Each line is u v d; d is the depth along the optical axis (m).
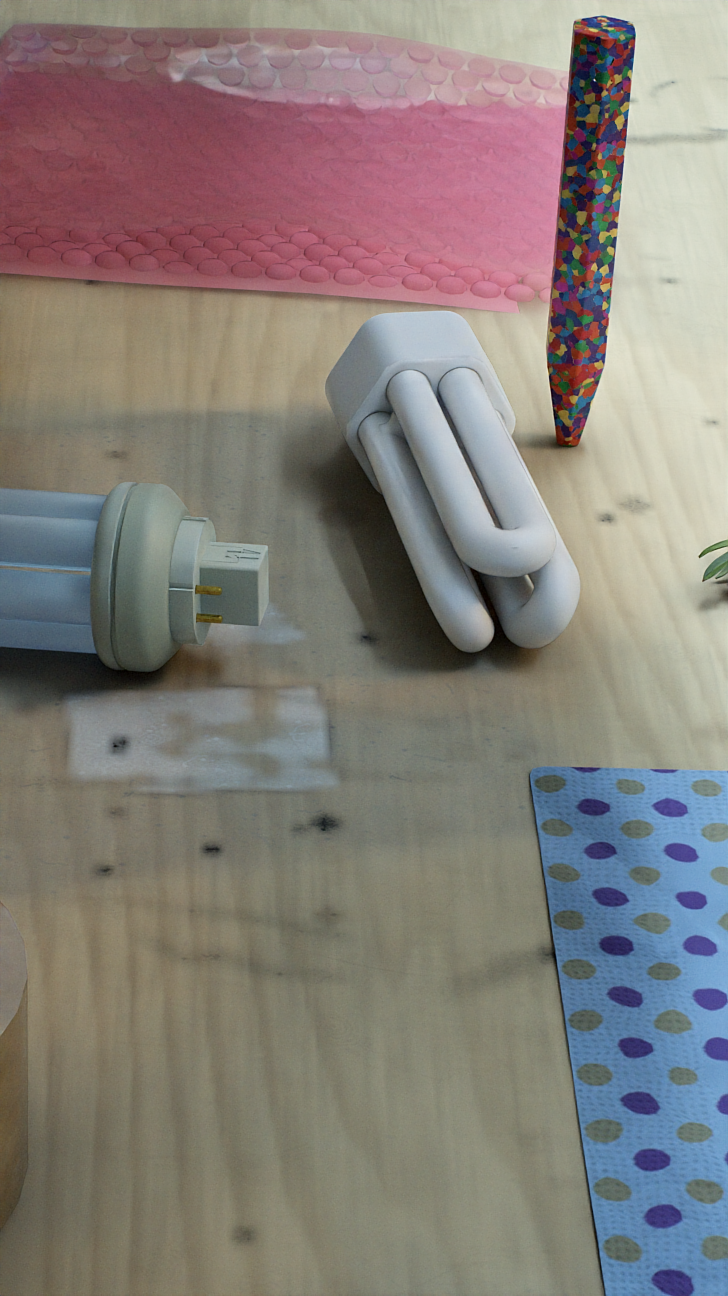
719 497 0.951
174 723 0.835
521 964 0.754
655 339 1.039
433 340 0.928
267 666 0.860
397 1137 0.700
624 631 0.884
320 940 0.759
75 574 0.838
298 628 0.878
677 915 0.772
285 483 0.947
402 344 0.925
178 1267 0.662
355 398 0.926
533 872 0.786
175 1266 0.662
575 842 0.796
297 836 0.794
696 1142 0.701
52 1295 0.653
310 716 0.841
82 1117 0.701
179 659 0.861
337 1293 0.658
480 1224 0.677
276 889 0.775
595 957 0.756
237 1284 0.658
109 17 1.260
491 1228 0.676
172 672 0.856
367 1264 0.665
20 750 0.821
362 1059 0.722
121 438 0.966
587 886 0.780
